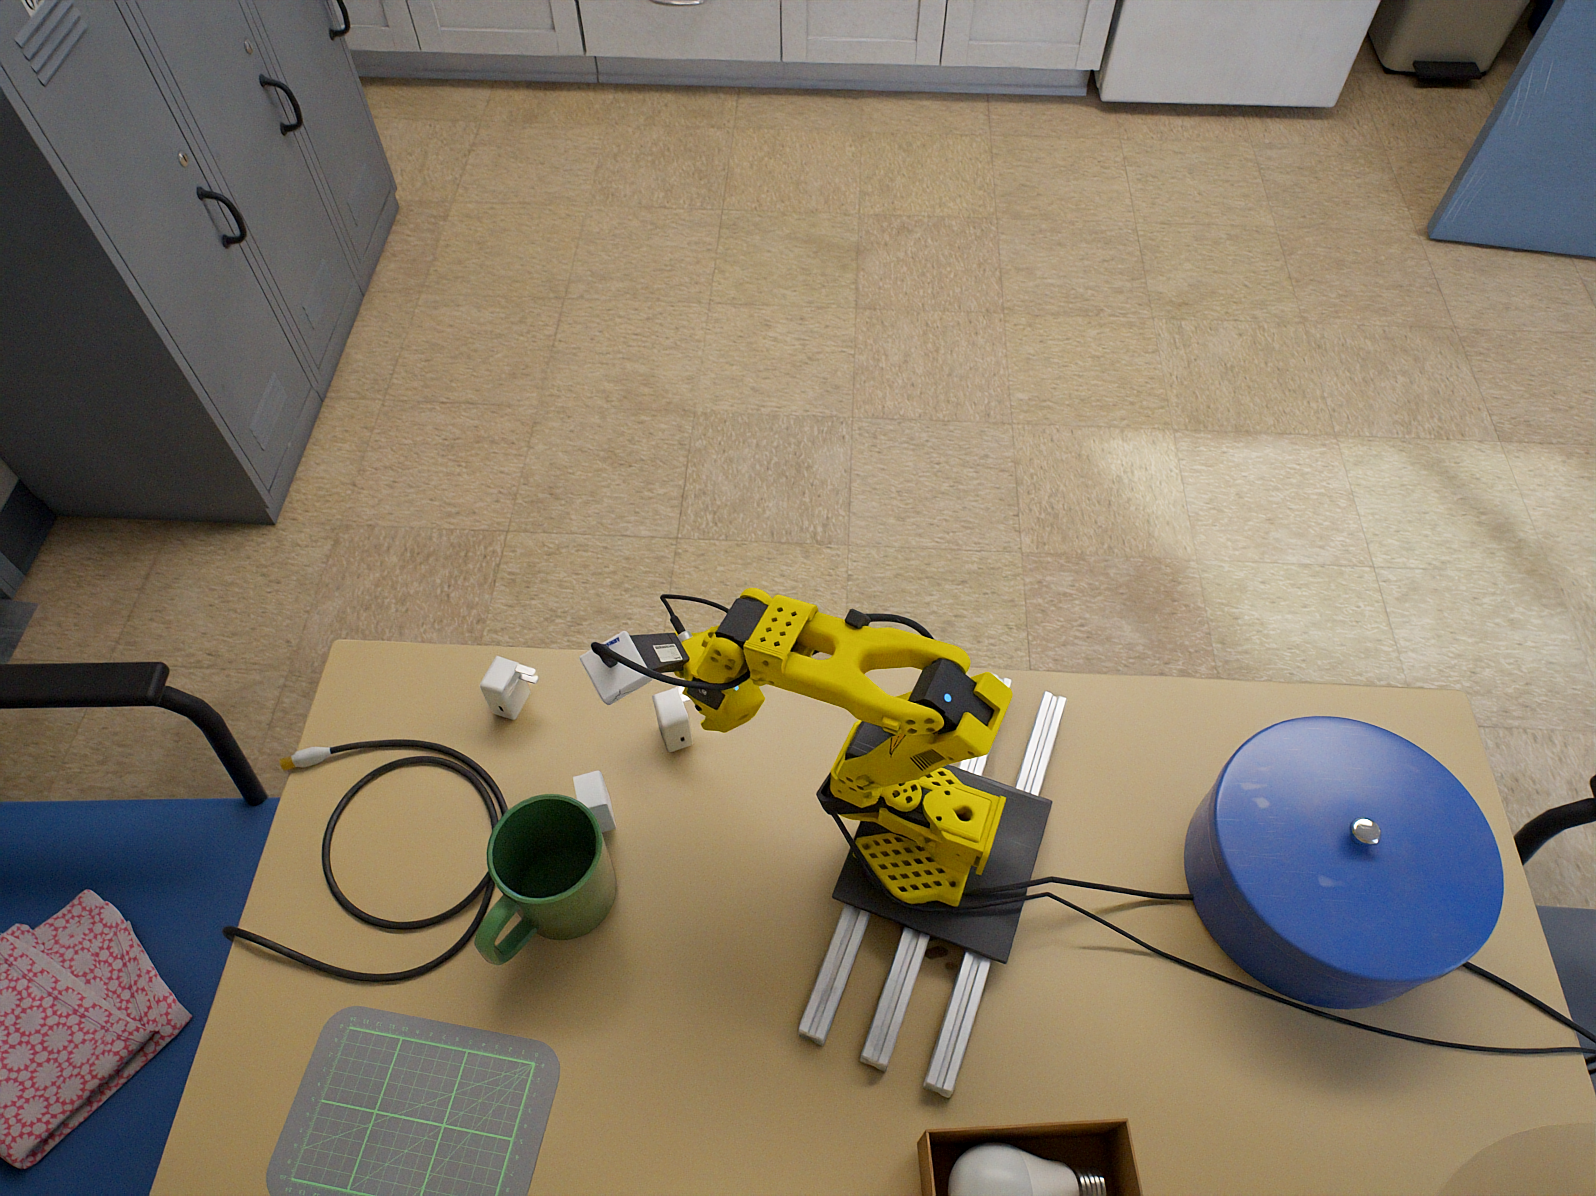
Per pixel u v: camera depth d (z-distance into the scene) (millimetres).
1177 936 846
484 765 928
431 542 1977
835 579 1928
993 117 2671
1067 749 933
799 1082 790
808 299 2321
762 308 2307
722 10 2510
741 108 2697
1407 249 2398
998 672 975
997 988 826
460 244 2424
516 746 938
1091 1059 798
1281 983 807
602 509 2016
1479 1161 593
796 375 2200
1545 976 828
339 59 2149
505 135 2642
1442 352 2225
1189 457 2077
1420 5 2609
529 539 1979
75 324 1608
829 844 888
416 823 900
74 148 1423
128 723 1780
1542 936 845
